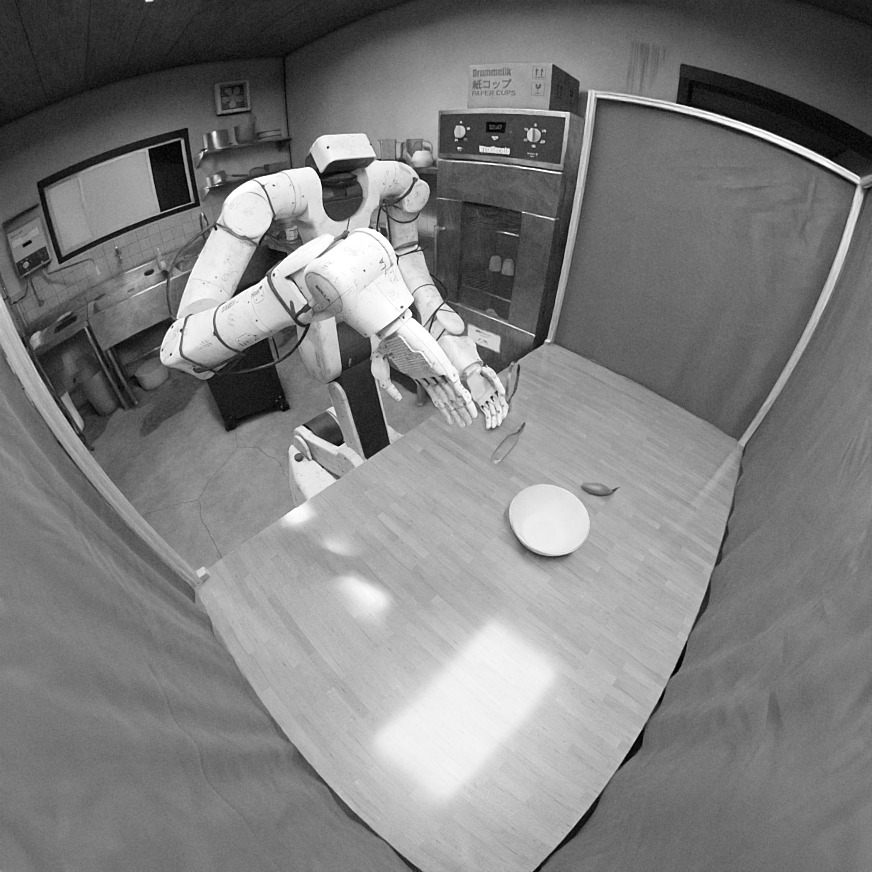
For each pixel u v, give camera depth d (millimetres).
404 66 1466
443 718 456
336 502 745
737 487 764
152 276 2192
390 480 793
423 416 2181
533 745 421
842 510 273
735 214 621
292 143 2469
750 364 792
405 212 842
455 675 506
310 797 297
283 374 2495
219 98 1742
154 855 66
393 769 396
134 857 54
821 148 1239
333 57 1658
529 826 327
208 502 1668
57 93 723
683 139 598
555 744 420
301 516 716
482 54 1192
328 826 267
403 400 2288
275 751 336
